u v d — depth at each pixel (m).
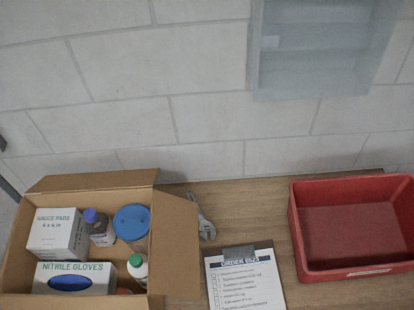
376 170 1.159
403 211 0.996
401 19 0.666
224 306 0.909
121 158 1.042
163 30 0.678
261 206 1.100
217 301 0.919
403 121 0.956
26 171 1.075
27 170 1.071
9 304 0.735
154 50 0.719
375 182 0.981
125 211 0.943
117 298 0.729
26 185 1.148
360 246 0.989
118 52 0.716
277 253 0.999
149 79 0.787
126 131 0.938
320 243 1.005
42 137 0.936
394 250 0.971
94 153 1.014
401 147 1.069
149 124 0.919
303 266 0.813
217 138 0.985
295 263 0.976
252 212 1.088
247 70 0.779
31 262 0.910
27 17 0.623
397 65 0.775
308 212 1.072
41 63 0.722
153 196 0.900
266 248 1.007
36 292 0.875
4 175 1.089
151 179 0.951
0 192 2.139
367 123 0.958
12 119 0.865
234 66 0.768
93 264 0.923
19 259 0.850
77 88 0.794
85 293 0.872
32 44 0.677
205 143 1.002
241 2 0.633
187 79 0.794
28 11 0.612
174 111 0.882
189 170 1.117
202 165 1.097
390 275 0.930
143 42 0.700
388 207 1.062
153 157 1.047
